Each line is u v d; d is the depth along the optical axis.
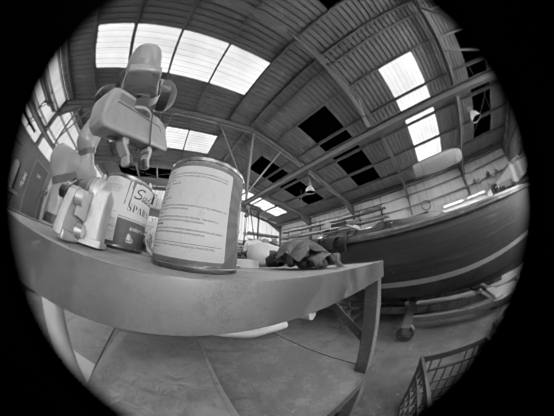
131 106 0.159
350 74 3.443
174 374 0.137
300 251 0.256
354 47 2.554
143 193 0.216
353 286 0.189
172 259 0.121
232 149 7.761
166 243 0.127
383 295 0.884
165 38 1.830
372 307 0.257
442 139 3.702
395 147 5.317
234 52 2.924
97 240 0.086
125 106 0.147
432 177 5.517
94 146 0.331
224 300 0.089
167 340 0.261
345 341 0.852
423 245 0.618
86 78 1.331
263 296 0.106
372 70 3.000
